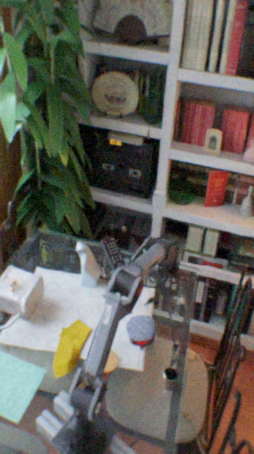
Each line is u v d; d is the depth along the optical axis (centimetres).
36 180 196.7
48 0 147.4
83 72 200.2
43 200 194.8
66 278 166.1
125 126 206.0
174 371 126.5
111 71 216.7
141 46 194.5
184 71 186.7
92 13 197.6
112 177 221.4
